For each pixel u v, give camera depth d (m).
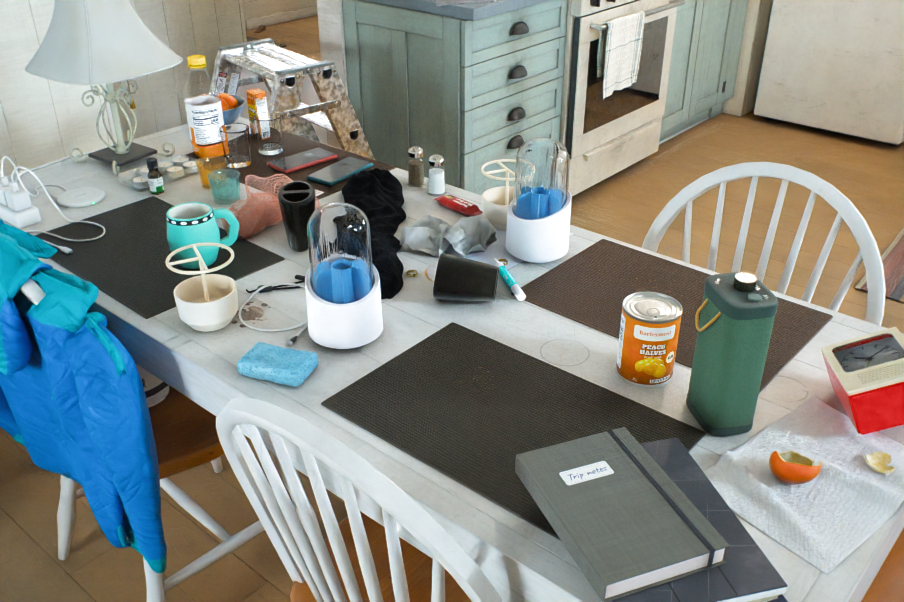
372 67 3.235
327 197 1.910
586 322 1.446
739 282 1.118
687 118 4.385
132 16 1.937
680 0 3.694
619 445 1.068
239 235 1.717
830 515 1.057
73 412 1.433
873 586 1.184
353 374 1.322
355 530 1.031
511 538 1.027
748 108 4.794
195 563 1.753
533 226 1.582
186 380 1.392
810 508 1.068
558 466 1.034
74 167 2.072
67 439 1.489
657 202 3.753
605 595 0.894
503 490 1.095
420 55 3.055
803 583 0.967
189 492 2.193
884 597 1.168
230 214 1.625
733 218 3.607
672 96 4.198
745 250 3.352
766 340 1.118
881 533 1.032
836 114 4.370
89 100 2.593
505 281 1.559
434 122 3.134
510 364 1.339
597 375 1.317
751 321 1.097
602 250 1.676
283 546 1.328
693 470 1.069
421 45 3.034
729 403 1.158
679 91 4.237
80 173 2.039
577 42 3.336
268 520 1.307
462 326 1.436
